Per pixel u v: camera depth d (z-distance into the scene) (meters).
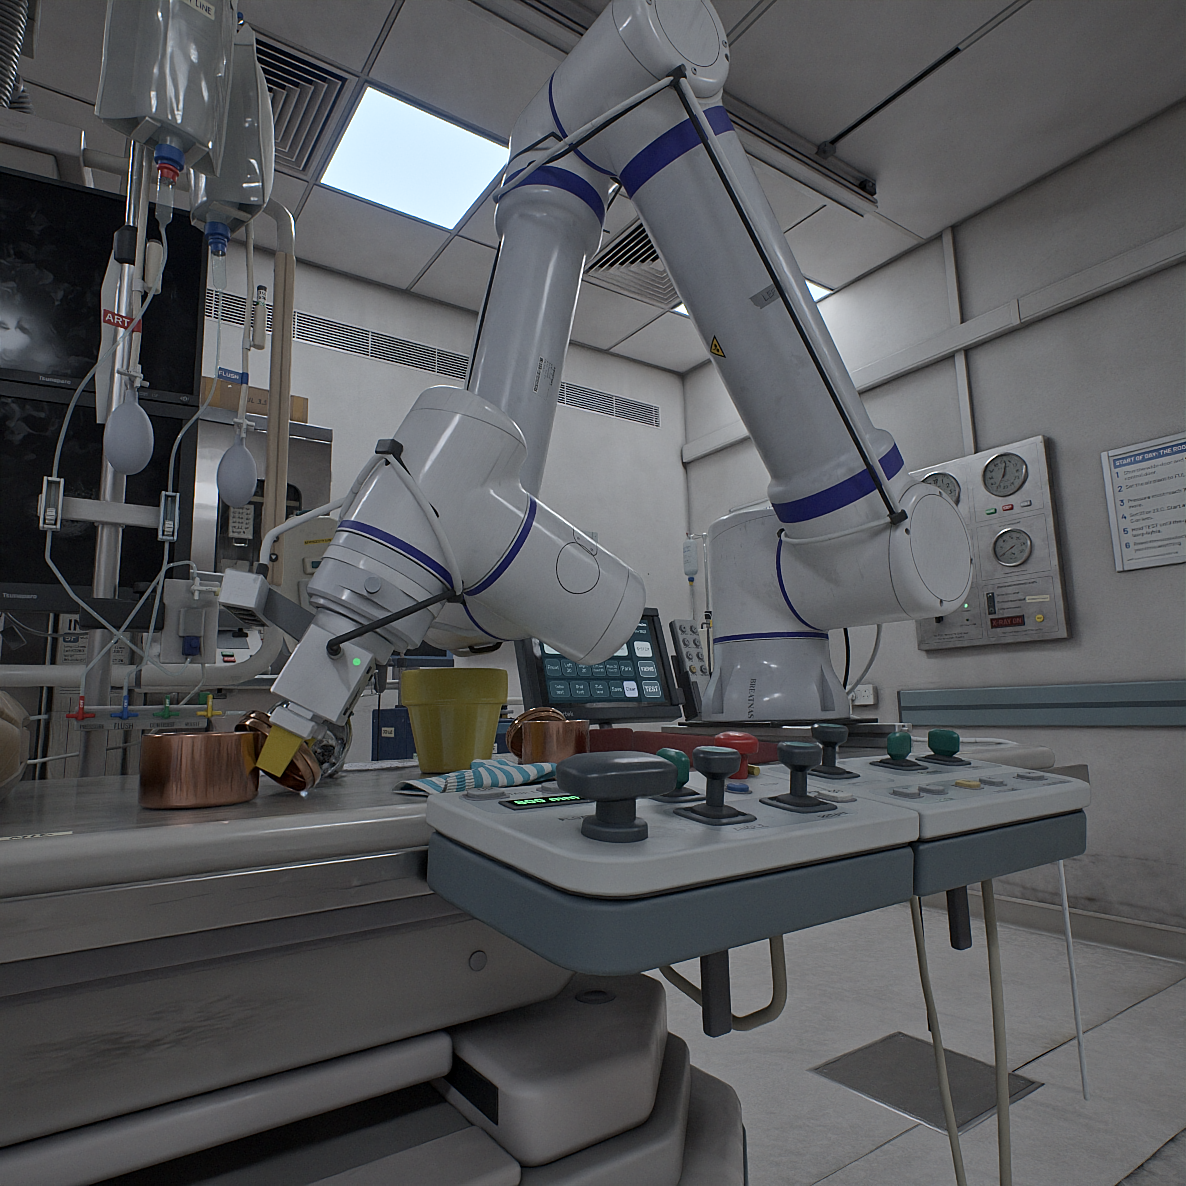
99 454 1.299
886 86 2.587
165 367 1.365
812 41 2.405
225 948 0.410
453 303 3.894
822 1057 1.898
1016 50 2.456
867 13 2.312
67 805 0.518
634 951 0.328
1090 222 2.902
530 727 0.793
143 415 0.858
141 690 1.912
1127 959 2.559
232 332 3.285
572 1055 0.528
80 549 1.266
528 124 0.886
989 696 3.067
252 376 3.307
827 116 2.713
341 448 3.485
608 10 0.768
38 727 2.307
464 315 3.956
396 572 0.552
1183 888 2.523
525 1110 0.484
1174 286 2.664
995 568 3.058
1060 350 2.959
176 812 0.464
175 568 1.321
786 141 2.779
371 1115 0.553
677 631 1.400
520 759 0.910
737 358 0.858
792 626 1.007
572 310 0.871
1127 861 2.658
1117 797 2.697
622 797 0.345
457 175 2.963
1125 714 2.675
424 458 0.573
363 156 2.851
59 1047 0.425
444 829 0.407
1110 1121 1.581
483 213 3.198
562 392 4.256
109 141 2.754
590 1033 0.563
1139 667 2.670
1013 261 3.133
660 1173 0.507
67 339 1.303
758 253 0.777
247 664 1.259
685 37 0.763
